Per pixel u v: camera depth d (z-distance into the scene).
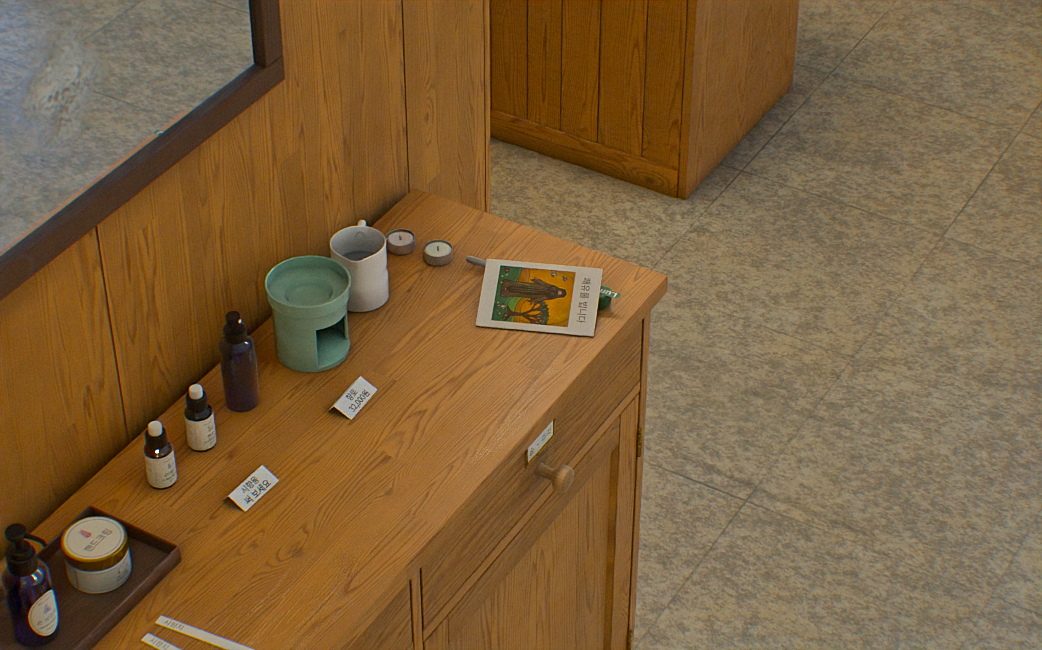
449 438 2.474
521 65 4.352
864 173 4.397
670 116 4.218
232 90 2.411
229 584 2.286
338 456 2.450
